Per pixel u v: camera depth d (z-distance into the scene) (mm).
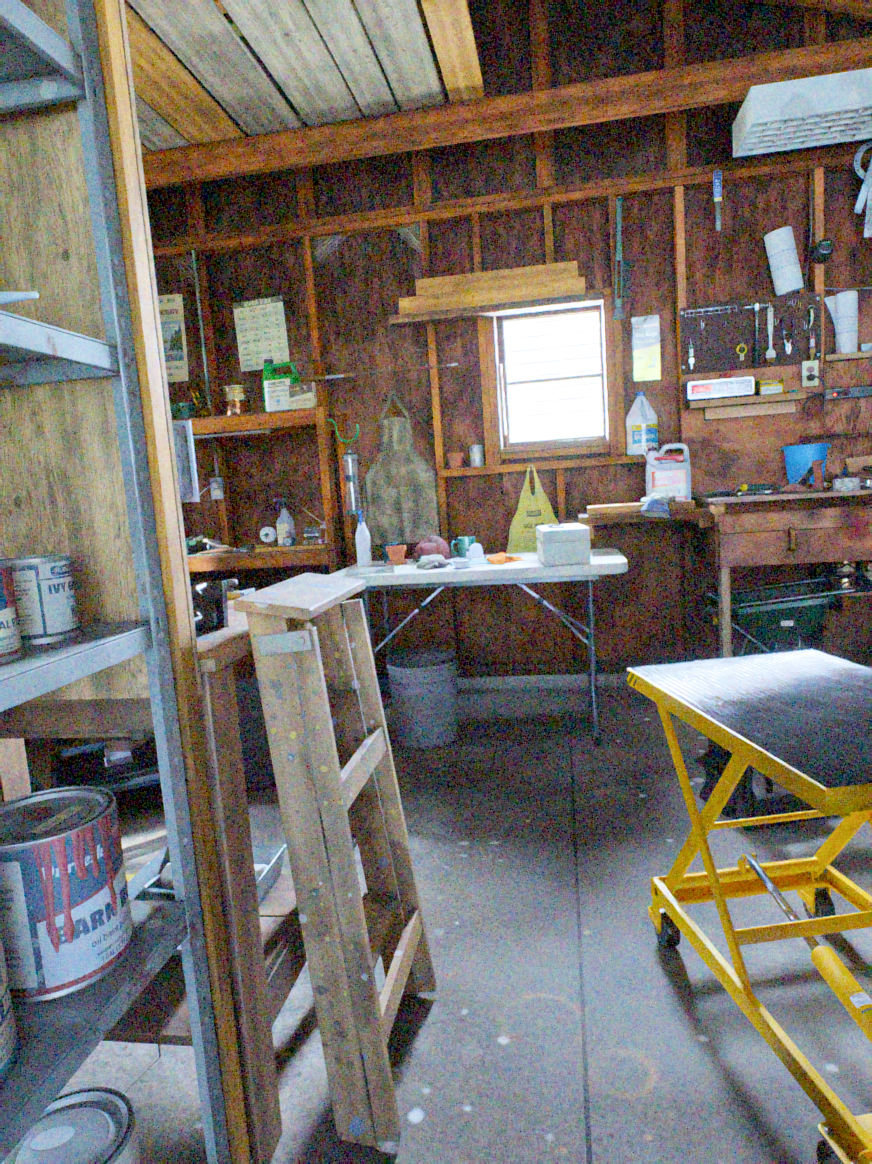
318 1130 1278
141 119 2986
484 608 4030
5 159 996
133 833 2502
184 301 4066
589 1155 1201
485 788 2666
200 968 1065
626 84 2916
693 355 3592
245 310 4015
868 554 3045
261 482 4138
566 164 3654
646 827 2286
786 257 3442
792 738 1189
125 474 978
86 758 2845
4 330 735
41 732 1204
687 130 3546
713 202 3570
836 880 1701
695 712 1367
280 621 1180
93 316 1006
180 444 1040
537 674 3943
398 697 3129
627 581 3885
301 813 1203
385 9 2413
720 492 3338
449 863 2153
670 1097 1294
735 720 1291
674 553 3826
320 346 3918
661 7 3492
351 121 3105
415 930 1508
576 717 3384
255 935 1206
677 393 3717
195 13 2366
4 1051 744
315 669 1178
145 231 979
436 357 3808
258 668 1193
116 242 926
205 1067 1047
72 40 910
